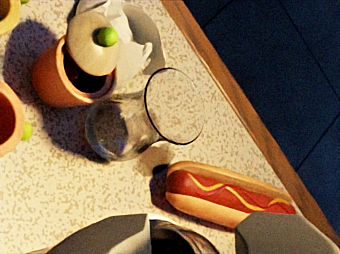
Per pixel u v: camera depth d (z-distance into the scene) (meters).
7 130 0.619
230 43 2.023
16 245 0.640
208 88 0.817
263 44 2.102
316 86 2.201
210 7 2.007
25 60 0.686
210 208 0.740
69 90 0.650
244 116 0.840
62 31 0.718
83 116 0.711
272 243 0.230
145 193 0.735
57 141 0.687
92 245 0.235
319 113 2.182
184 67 0.802
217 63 0.833
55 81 0.654
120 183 0.719
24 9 0.697
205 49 0.826
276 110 2.074
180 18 0.814
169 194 0.728
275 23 2.153
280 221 0.256
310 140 2.132
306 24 2.237
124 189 0.721
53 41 0.709
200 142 0.793
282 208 0.797
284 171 0.859
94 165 0.706
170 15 0.808
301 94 2.153
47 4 0.714
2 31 0.631
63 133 0.693
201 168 0.742
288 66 2.146
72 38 0.654
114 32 0.655
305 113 2.145
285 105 2.101
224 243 0.782
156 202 0.740
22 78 0.680
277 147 0.861
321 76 2.225
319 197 2.102
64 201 0.678
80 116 0.709
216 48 1.987
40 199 0.664
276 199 0.796
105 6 0.718
